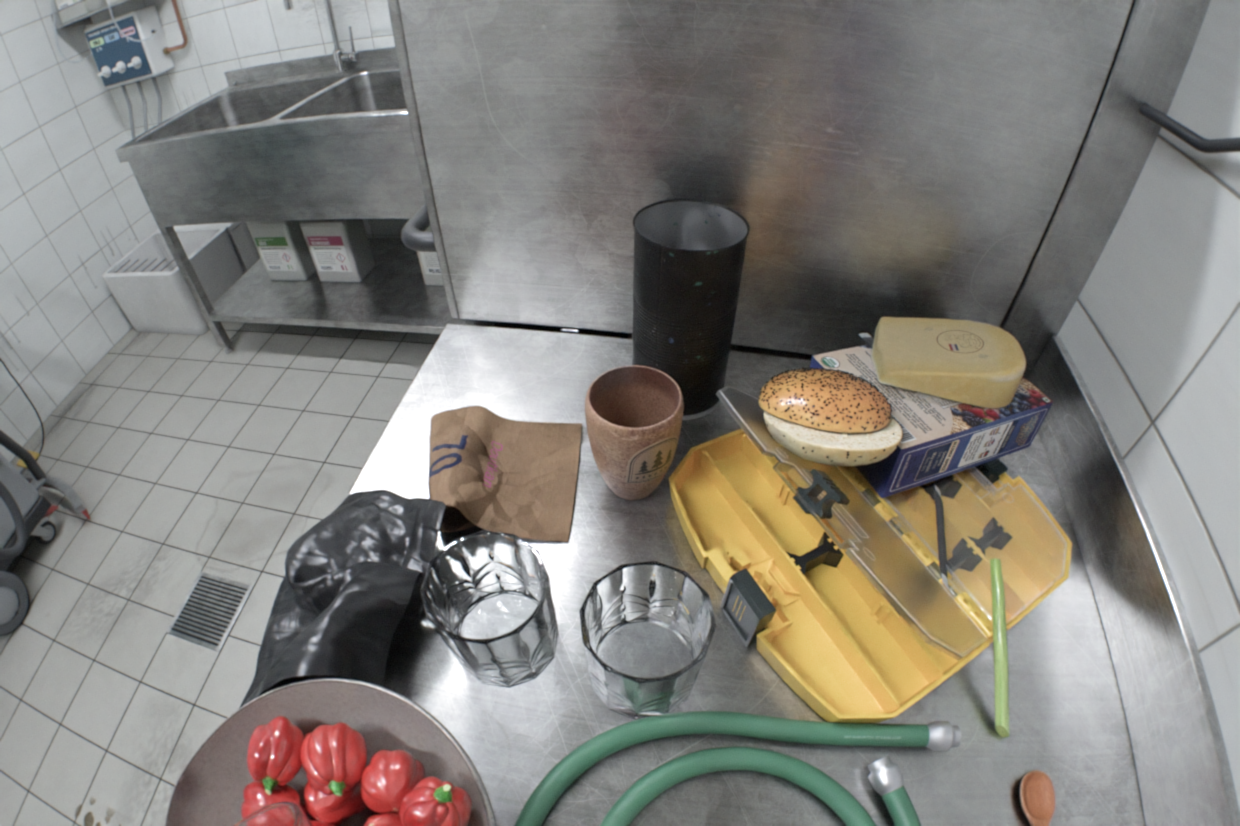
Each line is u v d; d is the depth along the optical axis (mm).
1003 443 498
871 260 569
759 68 449
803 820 352
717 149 513
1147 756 337
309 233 1862
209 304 1911
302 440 1754
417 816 273
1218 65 299
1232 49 280
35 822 909
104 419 1836
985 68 402
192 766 301
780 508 529
